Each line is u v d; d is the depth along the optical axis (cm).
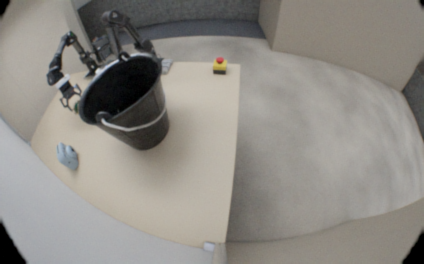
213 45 249.5
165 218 38.3
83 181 43.0
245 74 196.9
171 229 36.3
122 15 45.0
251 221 97.1
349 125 141.9
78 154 50.3
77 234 12.2
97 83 41.0
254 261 46.0
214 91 68.9
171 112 62.6
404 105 160.8
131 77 50.6
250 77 193.0
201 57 225.8
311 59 227.9
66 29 86.2
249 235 90.2
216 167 48.4
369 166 105.4
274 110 159.5
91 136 56.3
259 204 104.9
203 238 34.8
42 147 50.7
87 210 28.7
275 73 198.4
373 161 107.4
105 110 45.6
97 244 13.6
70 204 23.7
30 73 53.0
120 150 52.3
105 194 41.2
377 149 115.1
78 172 45.1
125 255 15.1
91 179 44.0
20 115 45.6
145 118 38.0
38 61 60.5
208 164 49.1
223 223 37.5
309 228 85.5
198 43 257.1
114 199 40.6
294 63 216.0
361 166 108.3
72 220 15.9
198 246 33.2
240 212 102.2
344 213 84.4
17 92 38.8
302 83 186.4
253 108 161.9
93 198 39.5
